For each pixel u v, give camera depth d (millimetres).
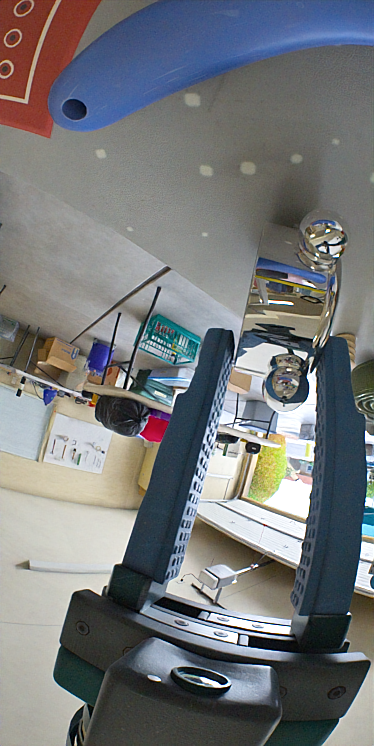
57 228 1094
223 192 97
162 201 110
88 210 123
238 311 202
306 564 51
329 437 68
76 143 76
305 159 67
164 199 109
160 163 87
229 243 131
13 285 1924
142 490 4751
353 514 53
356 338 180
